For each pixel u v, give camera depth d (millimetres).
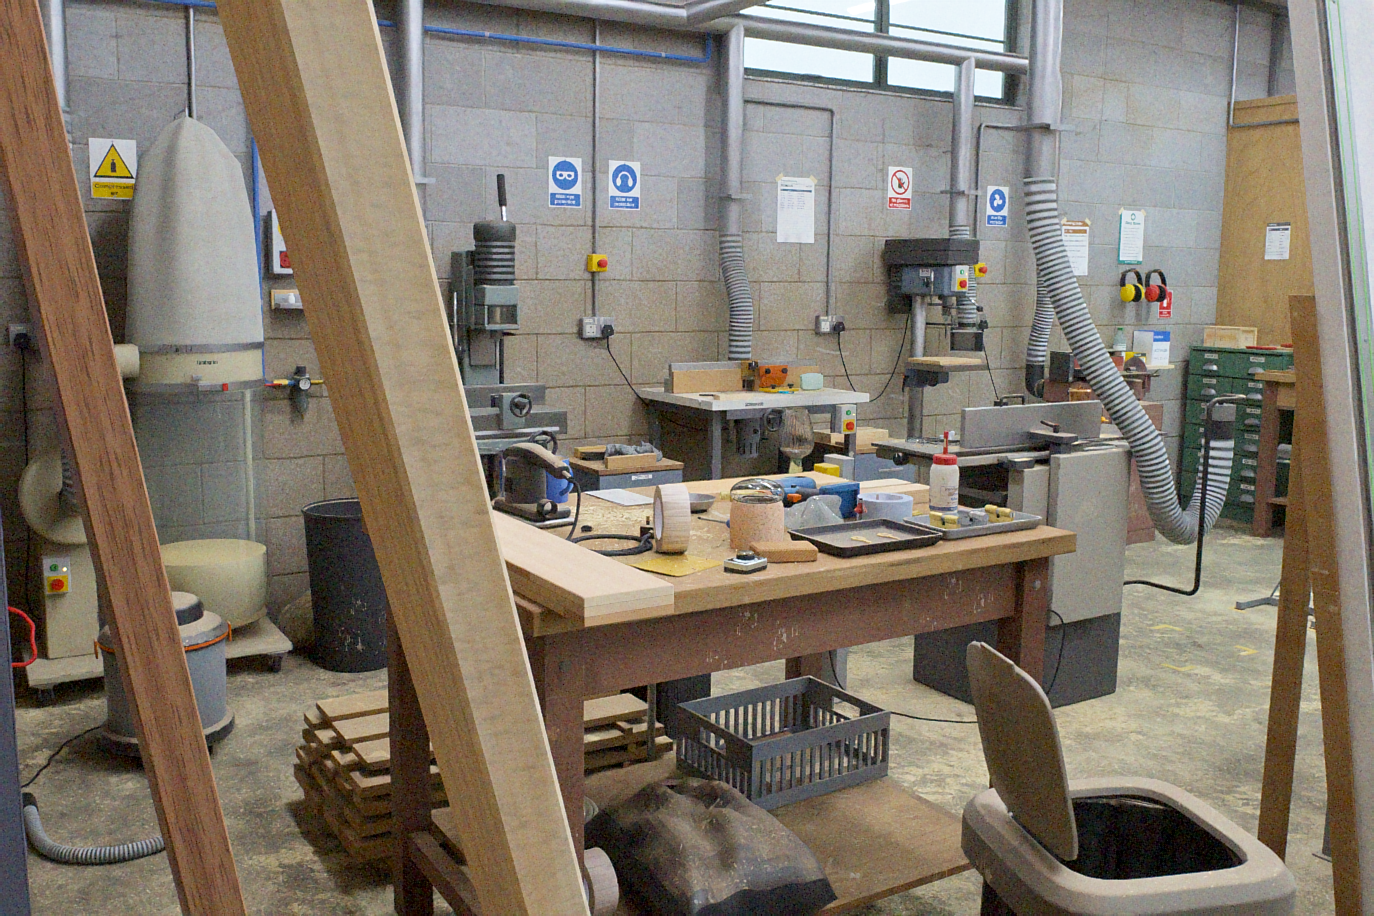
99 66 4127
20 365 4117
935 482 2610
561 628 1847
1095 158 6703
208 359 3937
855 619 2227
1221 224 7345
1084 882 1620
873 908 2687
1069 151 6591
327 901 2684
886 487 2736
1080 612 3889
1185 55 6989
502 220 4529
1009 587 2428
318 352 307
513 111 4922
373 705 3115
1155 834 1907
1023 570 2418
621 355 5320
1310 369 1980
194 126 3963
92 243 4186
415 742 2561
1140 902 1587
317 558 4173
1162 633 4806
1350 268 1931
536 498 2468
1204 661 4455
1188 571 5837
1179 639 4727
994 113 6274
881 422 6135
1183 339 7289
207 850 908
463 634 305
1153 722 3835
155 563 852
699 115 5371
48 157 772
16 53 752
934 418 6319
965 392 6410
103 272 4216
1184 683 4209
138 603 850
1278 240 7033
